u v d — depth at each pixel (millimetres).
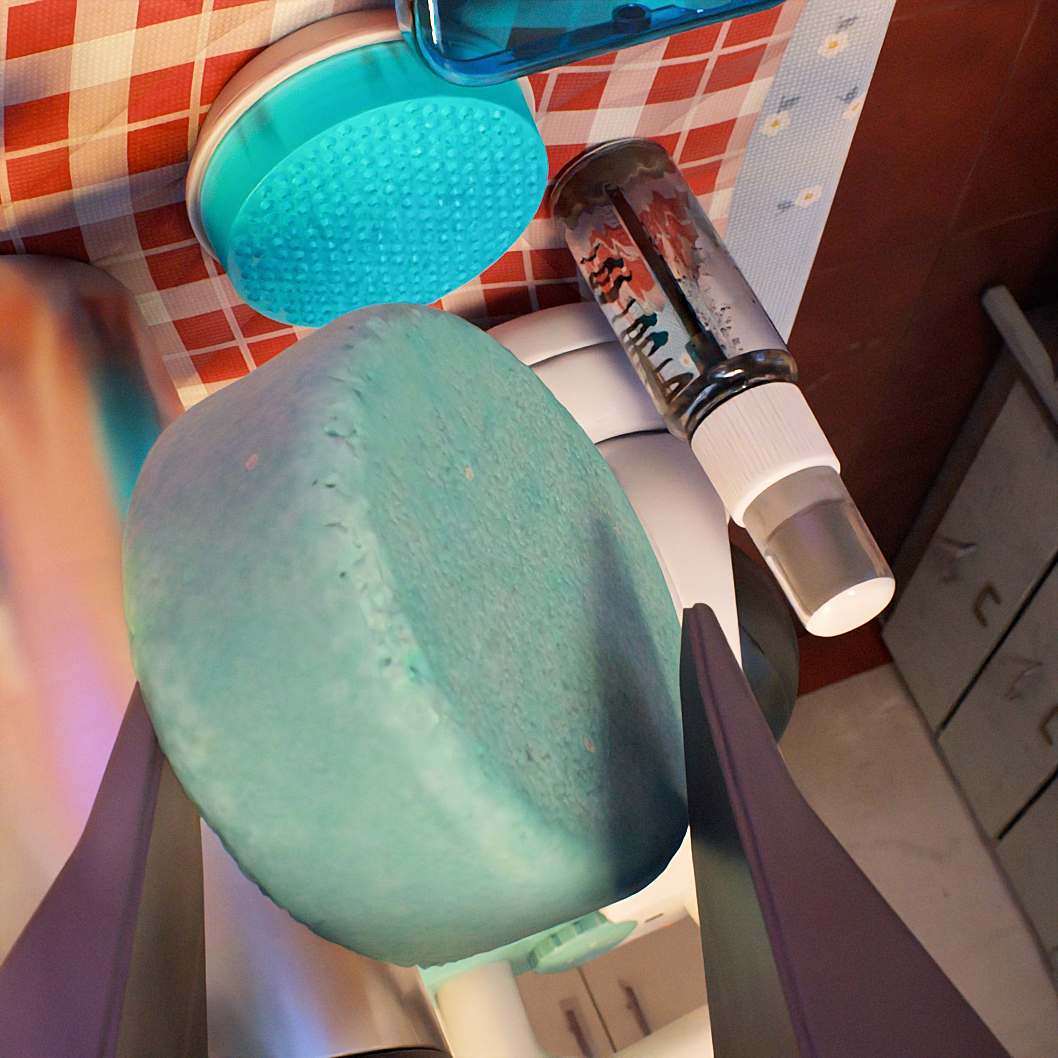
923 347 2513
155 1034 165
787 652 392
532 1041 695
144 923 163
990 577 2769
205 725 168
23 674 283
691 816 194
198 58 310
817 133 408
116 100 311
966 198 2200
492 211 338
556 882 172
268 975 264
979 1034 148
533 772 171
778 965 155
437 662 164
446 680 164
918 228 2218
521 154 327
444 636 167
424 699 161
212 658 167
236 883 271
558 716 180
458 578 174
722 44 364
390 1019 274
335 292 340
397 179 318
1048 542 2563
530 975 2603
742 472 348
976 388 2708
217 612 167
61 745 277
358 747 162
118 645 287
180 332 377
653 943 2640
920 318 2433
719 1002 186
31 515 298
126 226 341
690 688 188
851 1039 149
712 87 376
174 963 175
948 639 2978
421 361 186
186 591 169
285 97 306
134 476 310
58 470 304
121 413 318
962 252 2317
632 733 192
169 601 170
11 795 274
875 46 389
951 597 2920
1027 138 2131
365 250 331
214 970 261
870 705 3301
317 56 305
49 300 327
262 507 166
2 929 267
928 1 1816
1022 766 2855
